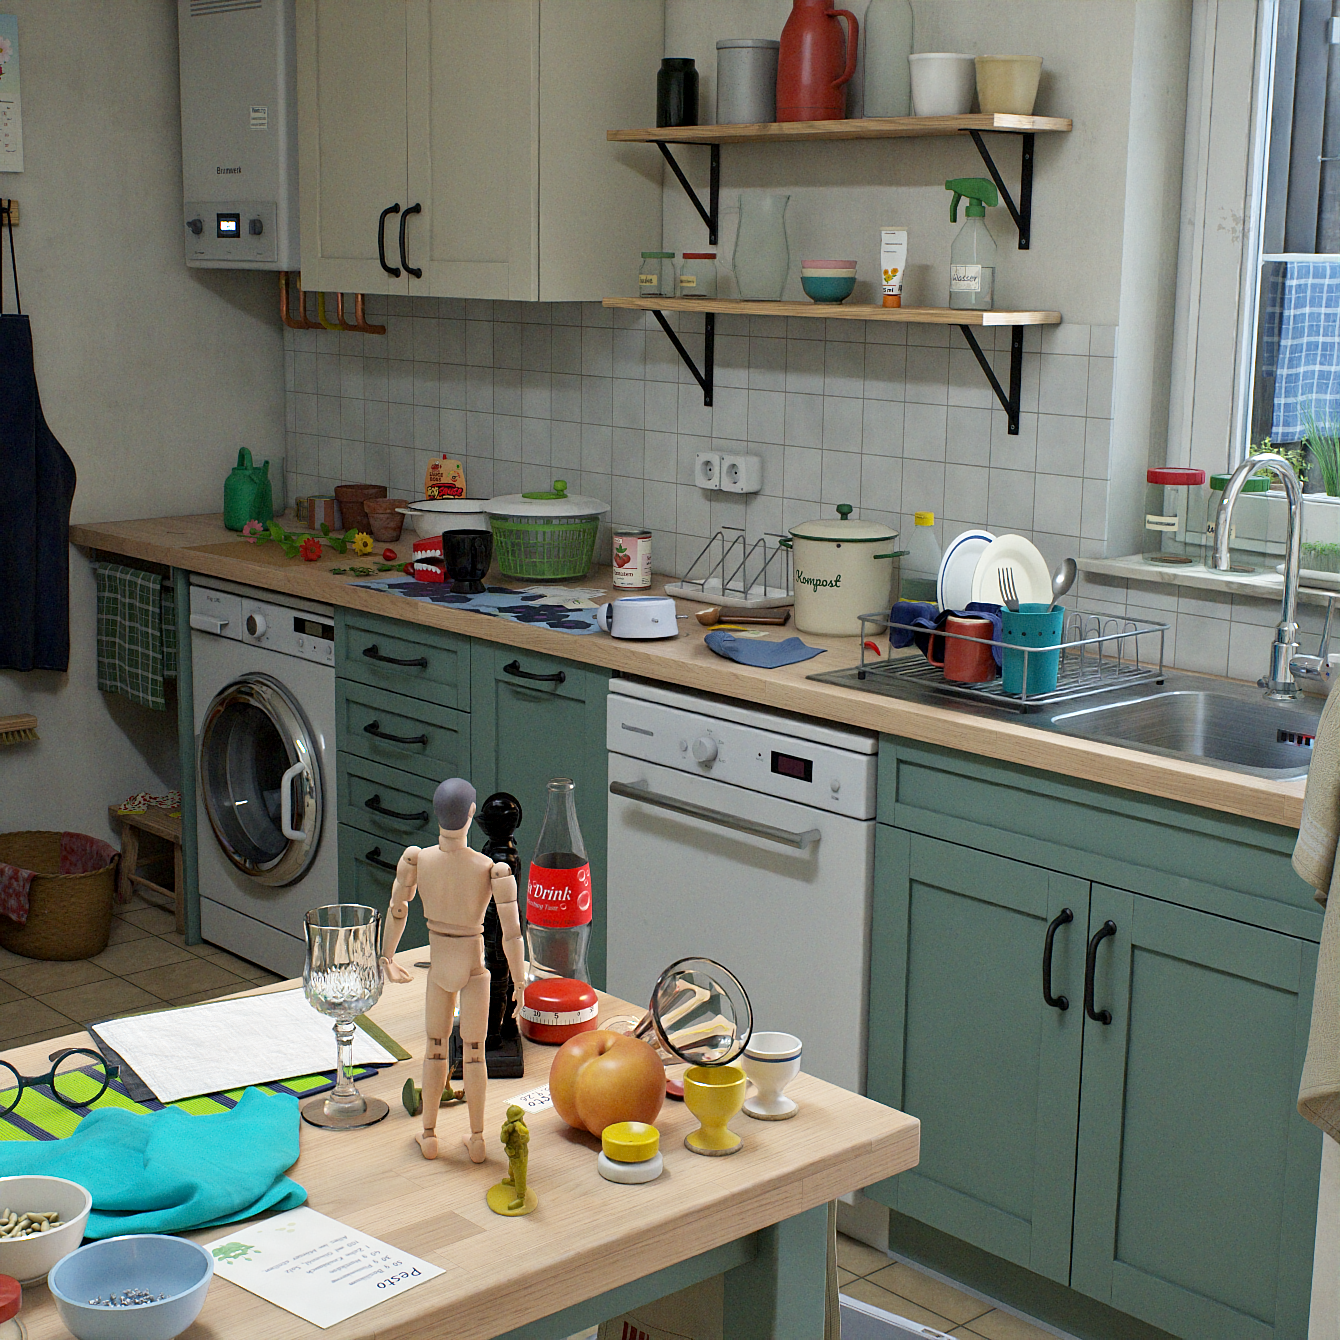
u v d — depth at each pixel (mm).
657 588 4238
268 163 4761
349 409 5176
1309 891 2723
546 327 4591
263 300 5302
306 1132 1664
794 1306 1715
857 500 3985
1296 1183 2780
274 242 4770
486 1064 1774
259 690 4506
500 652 3900
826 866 3324
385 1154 1626
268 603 4515
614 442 4473
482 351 4765
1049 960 2985
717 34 4121
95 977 4682
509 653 3880
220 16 4833
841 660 3530
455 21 4189
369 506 4807
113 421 5083
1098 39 3484
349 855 4353
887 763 3225
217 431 5272
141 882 5122
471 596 4108
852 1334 2289
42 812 5114
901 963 3252
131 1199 1496
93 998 4554
